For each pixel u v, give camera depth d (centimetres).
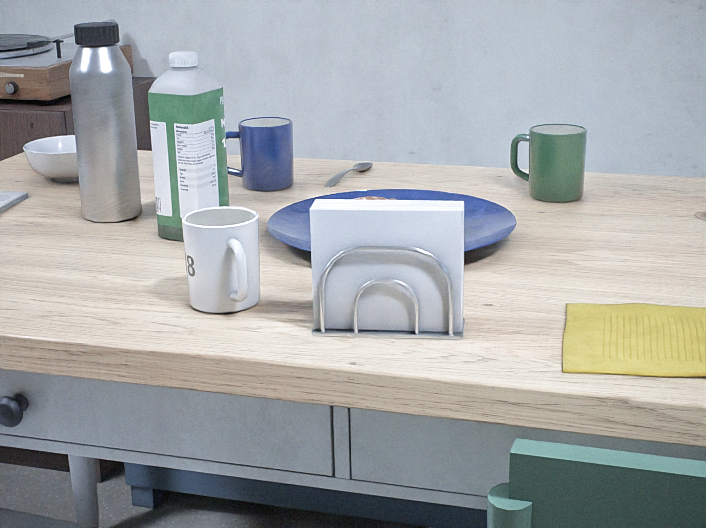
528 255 139.8
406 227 112.6
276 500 223.8
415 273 113.9
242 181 173.4
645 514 62.7
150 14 253.5
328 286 115.4
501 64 234.5
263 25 246.7
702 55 222.7
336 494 219.4
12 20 263.8
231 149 257.4
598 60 228.7
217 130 146.2
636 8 223.7
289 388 110.7
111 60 151.8
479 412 105.6
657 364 106.9
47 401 124.3
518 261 137.7
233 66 251.5
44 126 220.8
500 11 231.4
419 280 114.1
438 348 112.5
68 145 186.1
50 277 135.6
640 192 166.6
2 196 169.2
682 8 221.3
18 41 245.5
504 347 112.4
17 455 252.2
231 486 225.9
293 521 228.3
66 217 160.3
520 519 64.4
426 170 182.0
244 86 252.1
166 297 128.2
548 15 228.9
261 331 117.8
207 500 236.8
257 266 123.8
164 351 113.6
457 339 114.5
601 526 63.7
